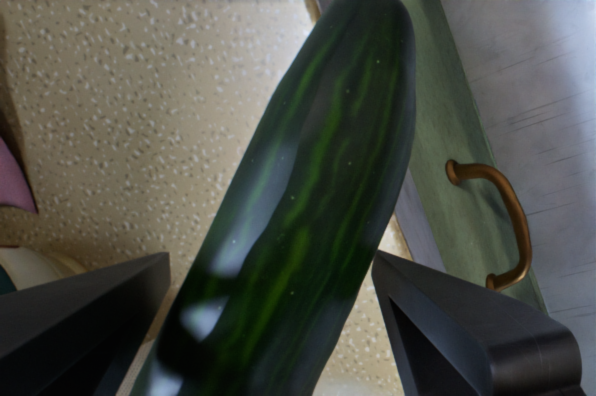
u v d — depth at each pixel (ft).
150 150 0.811
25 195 0.907
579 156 1.087
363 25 0.355
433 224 0.949
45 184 0.895
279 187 0.313
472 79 1.103
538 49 1.046
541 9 1.022
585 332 1.205
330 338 0.373
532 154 1.115
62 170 0.875
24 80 0.837
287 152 0.315
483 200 1.198
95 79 0.798
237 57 0.717
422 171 0.956
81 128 0.835
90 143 0.840
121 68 0.778
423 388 0.340
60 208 0.903
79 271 0.919
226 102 0.744
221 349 0.306
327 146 0.323
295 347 0.339
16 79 0.841
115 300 0.271
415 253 0.756
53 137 0.858
